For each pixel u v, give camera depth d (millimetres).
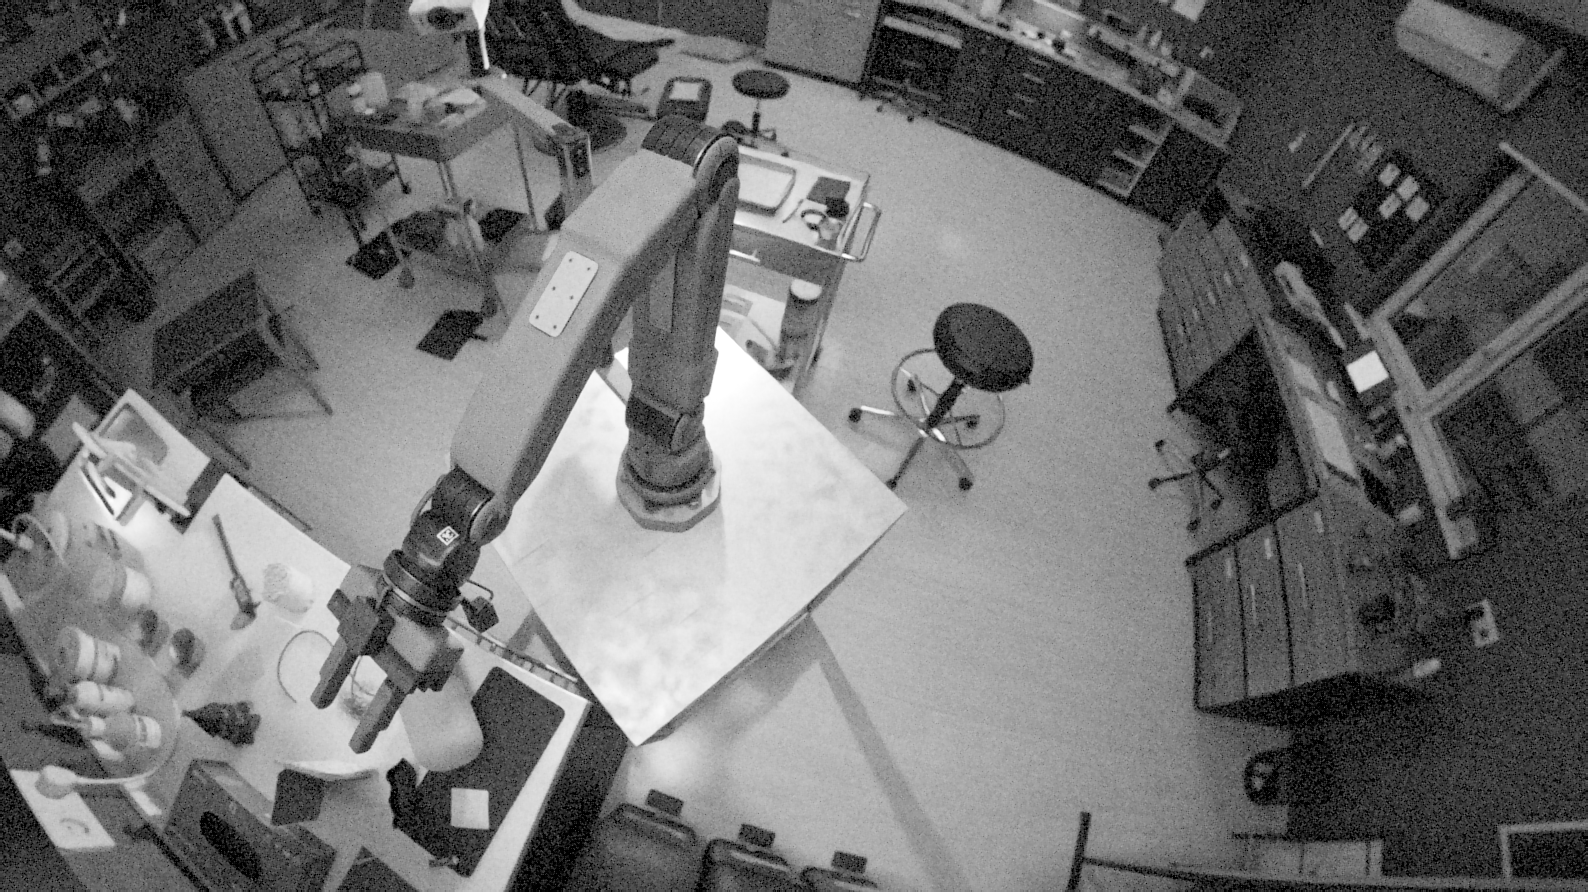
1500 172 878
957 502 1896
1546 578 606
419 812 492
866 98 3847
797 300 1732
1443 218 1169
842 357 2201
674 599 767
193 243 2084
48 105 1041
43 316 833
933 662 1562
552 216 1863
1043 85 3162
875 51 3474
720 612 766
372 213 2387
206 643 525
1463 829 573
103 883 204
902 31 3651
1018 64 3114
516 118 582
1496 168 882
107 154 1402
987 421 2127
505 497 370
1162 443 2158
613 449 889
